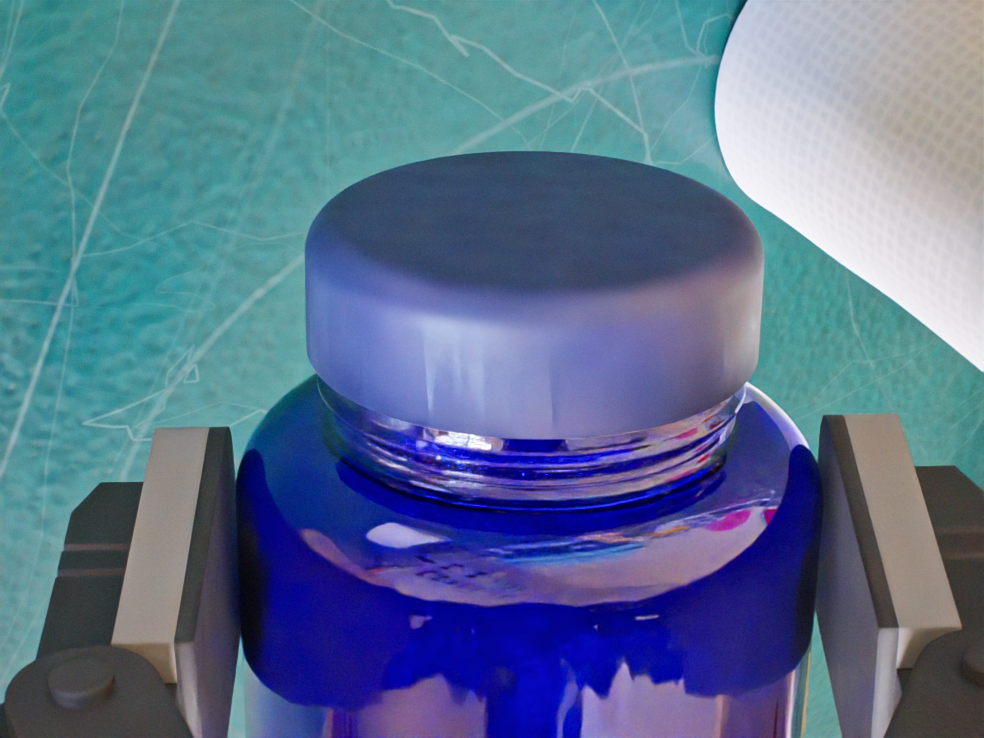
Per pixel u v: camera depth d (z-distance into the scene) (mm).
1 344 289
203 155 290
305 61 291
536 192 229
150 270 294
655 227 222
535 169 236
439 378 212
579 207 226
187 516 220
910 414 379
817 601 242
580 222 222
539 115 312
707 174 332
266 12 285
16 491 299
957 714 192
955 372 380
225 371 306
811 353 361
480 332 209
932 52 296
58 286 289
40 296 289
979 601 214
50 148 278
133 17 275
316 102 294
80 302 292
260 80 289
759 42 315
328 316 219
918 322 370
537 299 209
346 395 219
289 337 309
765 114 315
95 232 288
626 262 215
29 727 193
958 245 288
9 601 307
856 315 362
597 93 315
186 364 303
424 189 230
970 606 213
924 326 371
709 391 217
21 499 300
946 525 224
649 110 321
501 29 302
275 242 300
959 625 204
